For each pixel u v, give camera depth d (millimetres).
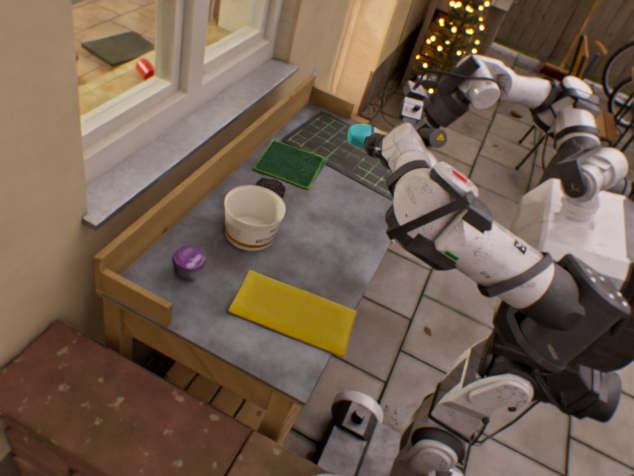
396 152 953
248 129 1690
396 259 2877
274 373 1210
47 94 987
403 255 2912
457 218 761
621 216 970
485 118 4340
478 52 4888
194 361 1310
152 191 1526
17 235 1085
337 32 2482
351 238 1599
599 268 877
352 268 1509
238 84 1876
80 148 1144
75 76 1033
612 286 836
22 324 1237
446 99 1250
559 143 1219
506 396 1177
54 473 1388
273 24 1955
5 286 1121
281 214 1474
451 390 1302
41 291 1248
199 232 1473
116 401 1226
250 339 1261
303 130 1961
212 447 1201
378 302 2623
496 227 766
